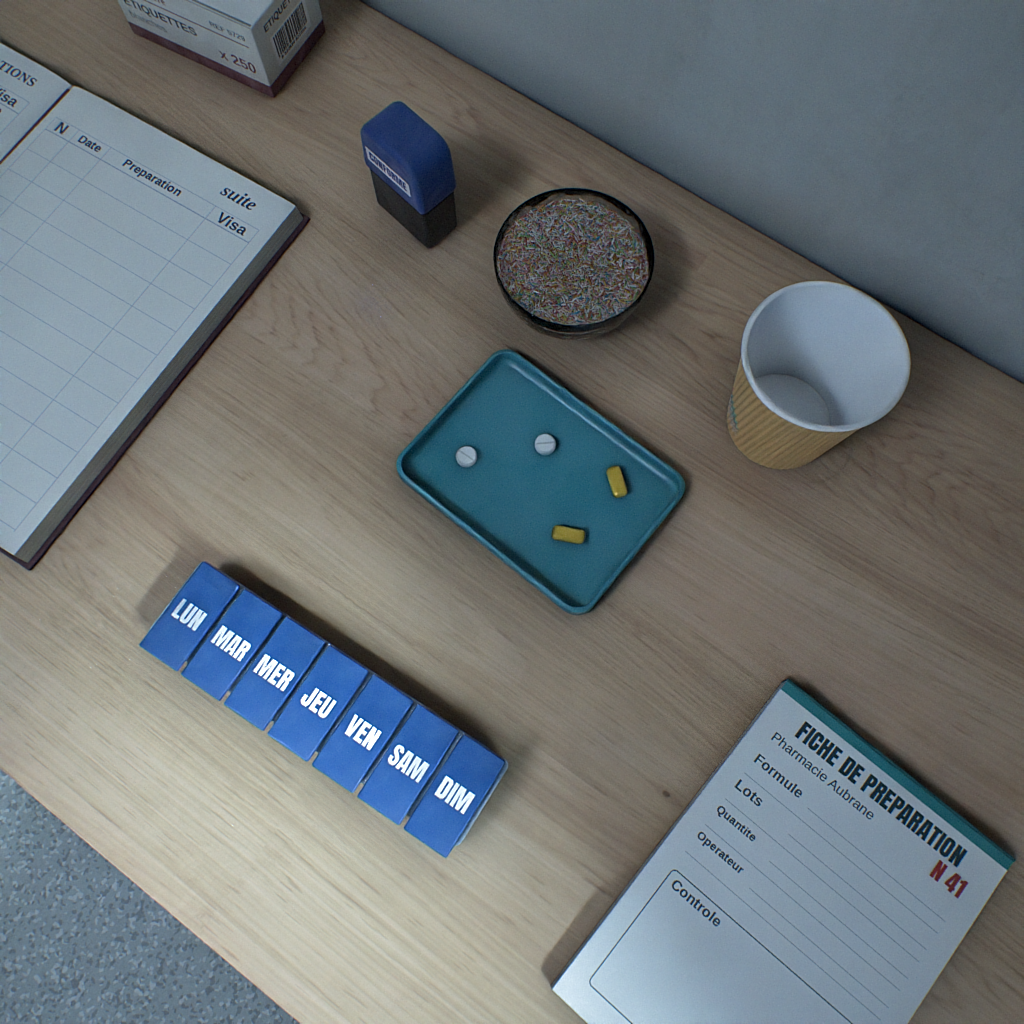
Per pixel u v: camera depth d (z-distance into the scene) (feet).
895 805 1.612
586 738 1.682
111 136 2.027
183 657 1.636
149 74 2.143
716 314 1.950
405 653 1.729
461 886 1.604
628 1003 1.516
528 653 1.729
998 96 1.437
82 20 2.193
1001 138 1.493
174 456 1.851
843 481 1.835
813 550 1.791
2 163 2.019
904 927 1.552
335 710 1.608
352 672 1.628
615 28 1.807
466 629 1.743
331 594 1.764
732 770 1.630
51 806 1.645
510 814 1.641
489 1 1.963
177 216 1.964
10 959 4.182
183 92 2.128
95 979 4.158
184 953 4.191
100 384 1.843
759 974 1.530
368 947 1.574
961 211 1.660
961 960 1.569
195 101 2.120
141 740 1.680
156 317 1.889
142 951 4.193
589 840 1.628
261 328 1.940
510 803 1.647
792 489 1.830
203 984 4.152
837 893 1.568
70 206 1.971
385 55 2.160
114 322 1.886
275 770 1.664
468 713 1.695
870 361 1.687
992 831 1.633
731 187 1.977
